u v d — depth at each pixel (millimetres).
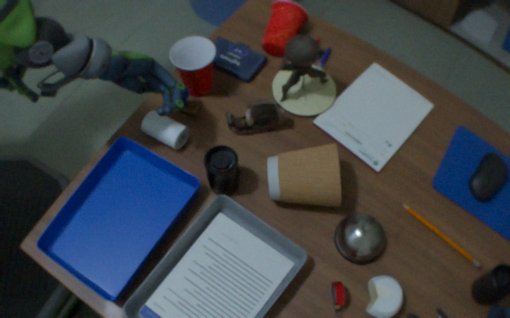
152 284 772
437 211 784
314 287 762
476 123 832
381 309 703
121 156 855
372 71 871
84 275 794
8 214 1388
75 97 1816
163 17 1916
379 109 843
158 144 860
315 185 728
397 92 853
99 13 1962
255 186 821
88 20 1954
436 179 798
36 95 764
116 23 1929
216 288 768
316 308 752
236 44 901
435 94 857
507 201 775
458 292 739
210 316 756
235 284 768
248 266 775
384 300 705
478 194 765
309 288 762
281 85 865
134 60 675
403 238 774
